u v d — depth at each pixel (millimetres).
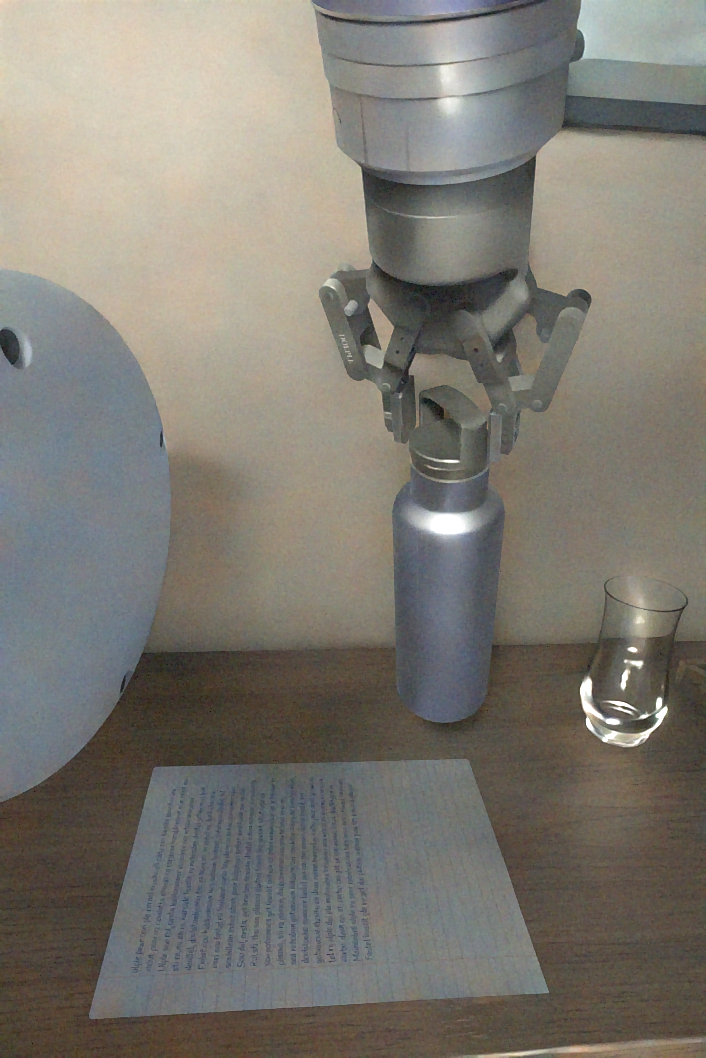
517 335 718
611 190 677
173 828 547
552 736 674
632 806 591
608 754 653
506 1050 404
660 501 806
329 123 630
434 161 261
